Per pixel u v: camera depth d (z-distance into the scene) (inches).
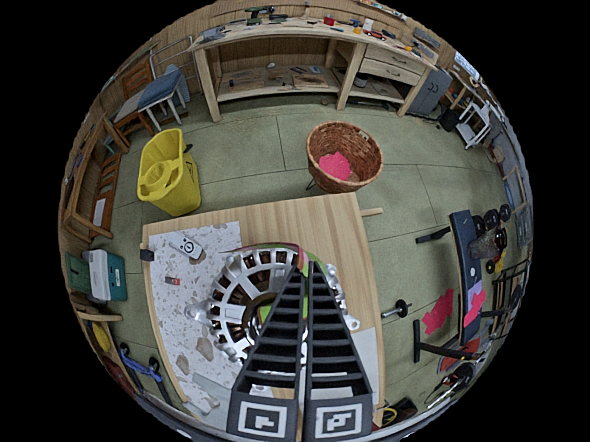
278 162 57.63
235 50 49.97
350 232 22.74
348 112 66.39
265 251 14.85
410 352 44.62
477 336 36.87
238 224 22.01
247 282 13.16
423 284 50.82
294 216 22.76
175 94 57.51
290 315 3.24
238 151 57.88
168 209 44.24
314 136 38.27
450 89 62.56
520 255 60.42
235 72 58.10
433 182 61.31
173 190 37.70
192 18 19.59
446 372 40.88
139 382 29.52
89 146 26.31
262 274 14.44
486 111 40.92
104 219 44.65
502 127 54.18
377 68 44.59
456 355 25.06
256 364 2.56
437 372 41.06
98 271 31.12
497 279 49.00
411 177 60.58
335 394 17.15
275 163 57.47
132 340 38.10
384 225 54.82
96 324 24.87
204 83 42.91
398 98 61.78
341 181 33.38
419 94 59.20
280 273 13.68
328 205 23.42
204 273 20.24
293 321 3.34
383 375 18.02
